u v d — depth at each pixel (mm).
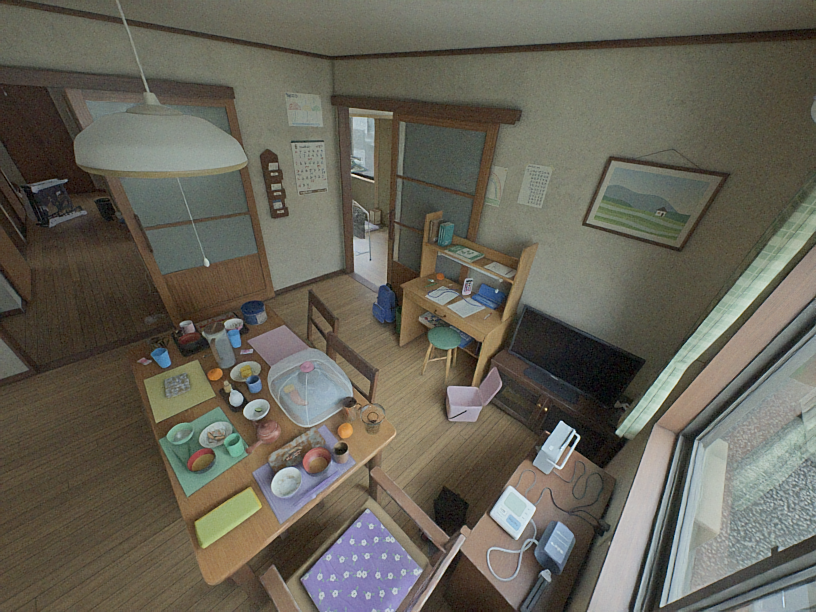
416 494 1897
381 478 1324
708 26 1194
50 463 1900
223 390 1592
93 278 3695
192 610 1410
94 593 1434
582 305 2095
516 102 1930
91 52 1942
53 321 2999
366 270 4366
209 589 1473
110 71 2030
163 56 2166
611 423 1862
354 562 1219
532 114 1891
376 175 5653
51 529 1625
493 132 2055
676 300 1715
